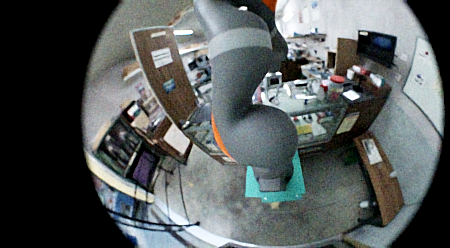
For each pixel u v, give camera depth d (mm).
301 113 585
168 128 1215
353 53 670
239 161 205
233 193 988
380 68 443
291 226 573
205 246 351
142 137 1078
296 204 760
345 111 571
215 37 111
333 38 1020
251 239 504
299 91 2391
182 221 577
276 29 268
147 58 305
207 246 358
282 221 641
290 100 2186
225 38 109
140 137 1114
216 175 1217
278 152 178
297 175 436
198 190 1029
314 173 974
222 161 1229
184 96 812
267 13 169
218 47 118
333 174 873
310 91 1628
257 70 148
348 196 594
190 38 2830
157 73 438
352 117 616
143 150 1135
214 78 150
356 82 680
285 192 384
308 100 582
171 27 411
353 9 369
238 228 620
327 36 1140
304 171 1034
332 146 967
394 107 362
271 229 586
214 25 103
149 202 591
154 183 1033
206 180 1161
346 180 745
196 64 3650
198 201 889
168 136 1188
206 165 1373
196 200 899
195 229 530
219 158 1148
